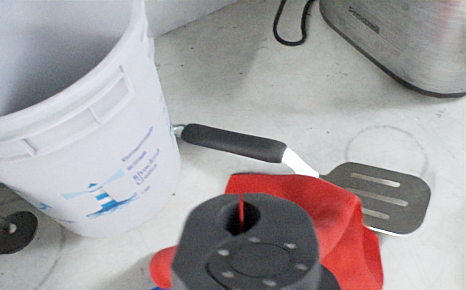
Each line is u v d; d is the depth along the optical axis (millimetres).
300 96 504
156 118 362
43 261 418
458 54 413
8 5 376
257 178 426
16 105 422
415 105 473
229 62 557
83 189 338
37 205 367
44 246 428
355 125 467
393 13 438
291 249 170
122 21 382
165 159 402
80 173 320
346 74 516
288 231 185
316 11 597
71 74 447
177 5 590
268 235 182
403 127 457
